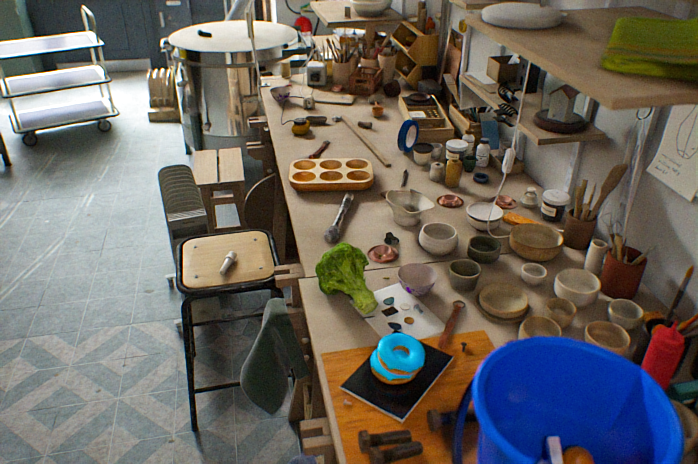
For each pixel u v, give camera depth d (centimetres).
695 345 127.5
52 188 371.0
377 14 310.5
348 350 126.2
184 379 232.3
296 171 192.2
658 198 138.6
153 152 417.6
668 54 95.7
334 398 114.8
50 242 317.5
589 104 159.5
